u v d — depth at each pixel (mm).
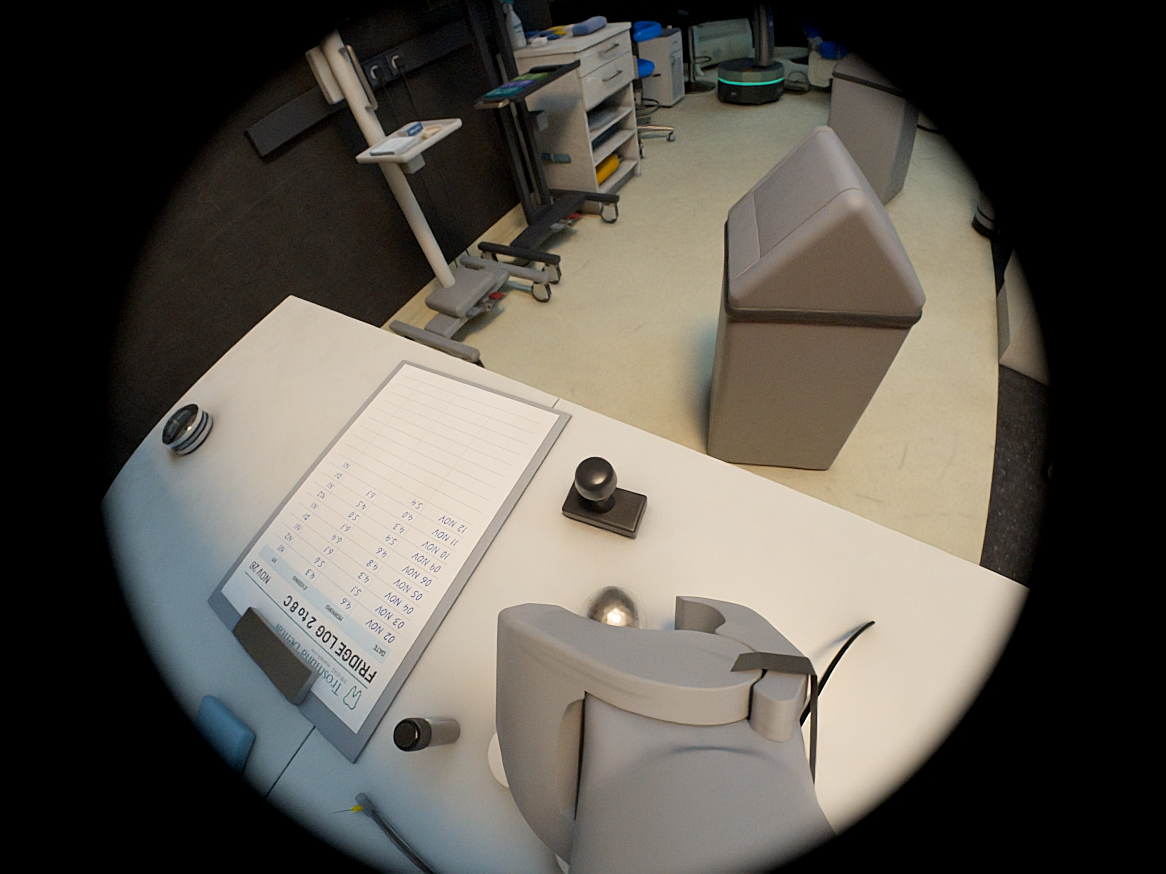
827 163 670
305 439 442
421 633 298
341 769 254
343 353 515
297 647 307
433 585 317
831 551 277
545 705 134
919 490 1128
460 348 1625
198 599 353
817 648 246
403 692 279
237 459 449
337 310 1705
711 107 2959
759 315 798
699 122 2815
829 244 649
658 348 1633
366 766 254
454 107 1756
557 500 341
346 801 241
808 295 741
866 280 684
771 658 117
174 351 1237
